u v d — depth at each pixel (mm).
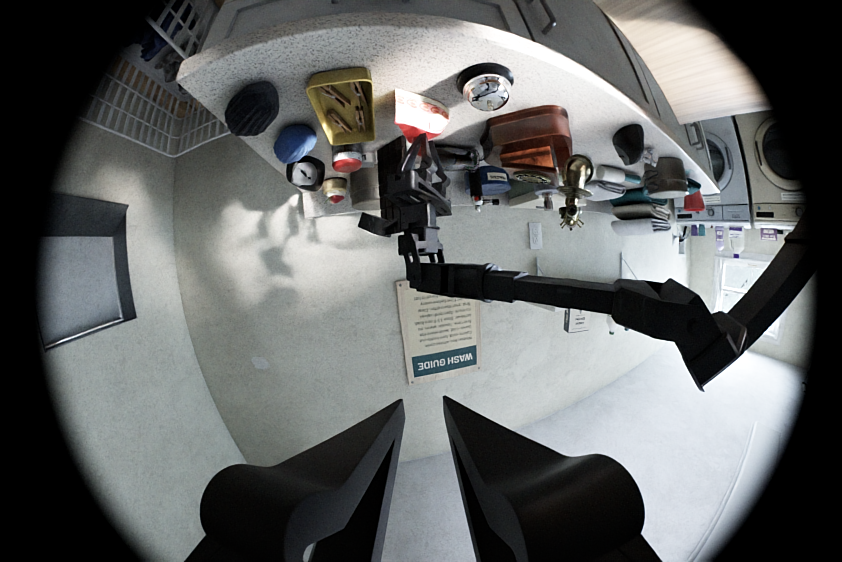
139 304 380
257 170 617
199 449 494
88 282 197
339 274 747
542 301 196
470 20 168
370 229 329
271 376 739
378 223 324
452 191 753
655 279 1200
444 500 696
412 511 652
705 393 695
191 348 627
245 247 653
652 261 1159
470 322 871
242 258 656
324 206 670
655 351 1370
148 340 403
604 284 176
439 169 316
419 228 307
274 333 722
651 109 260
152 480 220
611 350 1149
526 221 869
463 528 557
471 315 868
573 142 403
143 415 299
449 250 818
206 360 661
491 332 909
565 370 1059
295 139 278
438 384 894
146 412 315
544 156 345
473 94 230
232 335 682
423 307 821
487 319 895
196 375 622
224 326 669
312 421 802
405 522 601
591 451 761
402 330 818
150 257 437
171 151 457
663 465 489
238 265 655
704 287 1263
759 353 579
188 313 619
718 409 529
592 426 913
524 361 976
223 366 684
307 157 405
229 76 129
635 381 1132
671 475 419
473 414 66
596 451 749
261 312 700
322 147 388
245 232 645
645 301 115
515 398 1004
